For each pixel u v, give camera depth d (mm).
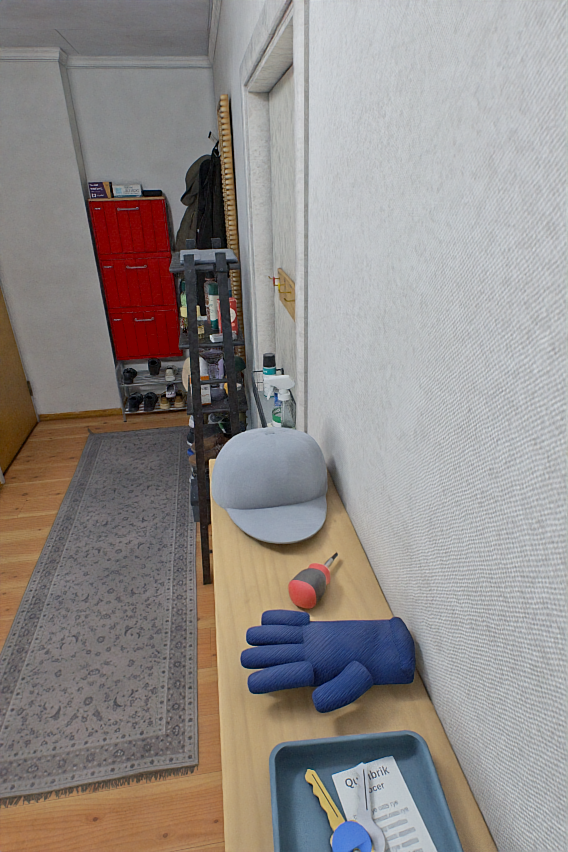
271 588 560
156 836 1443
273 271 1686
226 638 501
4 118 3053
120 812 1500
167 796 1536
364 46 463
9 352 3495
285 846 339
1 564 2485
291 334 1422
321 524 638
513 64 254
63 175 3235
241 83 1458
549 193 236
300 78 690
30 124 3086
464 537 351
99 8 2272
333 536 638
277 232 1517
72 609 2207
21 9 2260
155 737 1693
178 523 2738
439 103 333
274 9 832
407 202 398
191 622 2129
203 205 3152
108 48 2971
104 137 3359
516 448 280
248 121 1478
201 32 2690
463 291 323
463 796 370
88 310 3641
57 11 2298
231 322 1892
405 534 468
